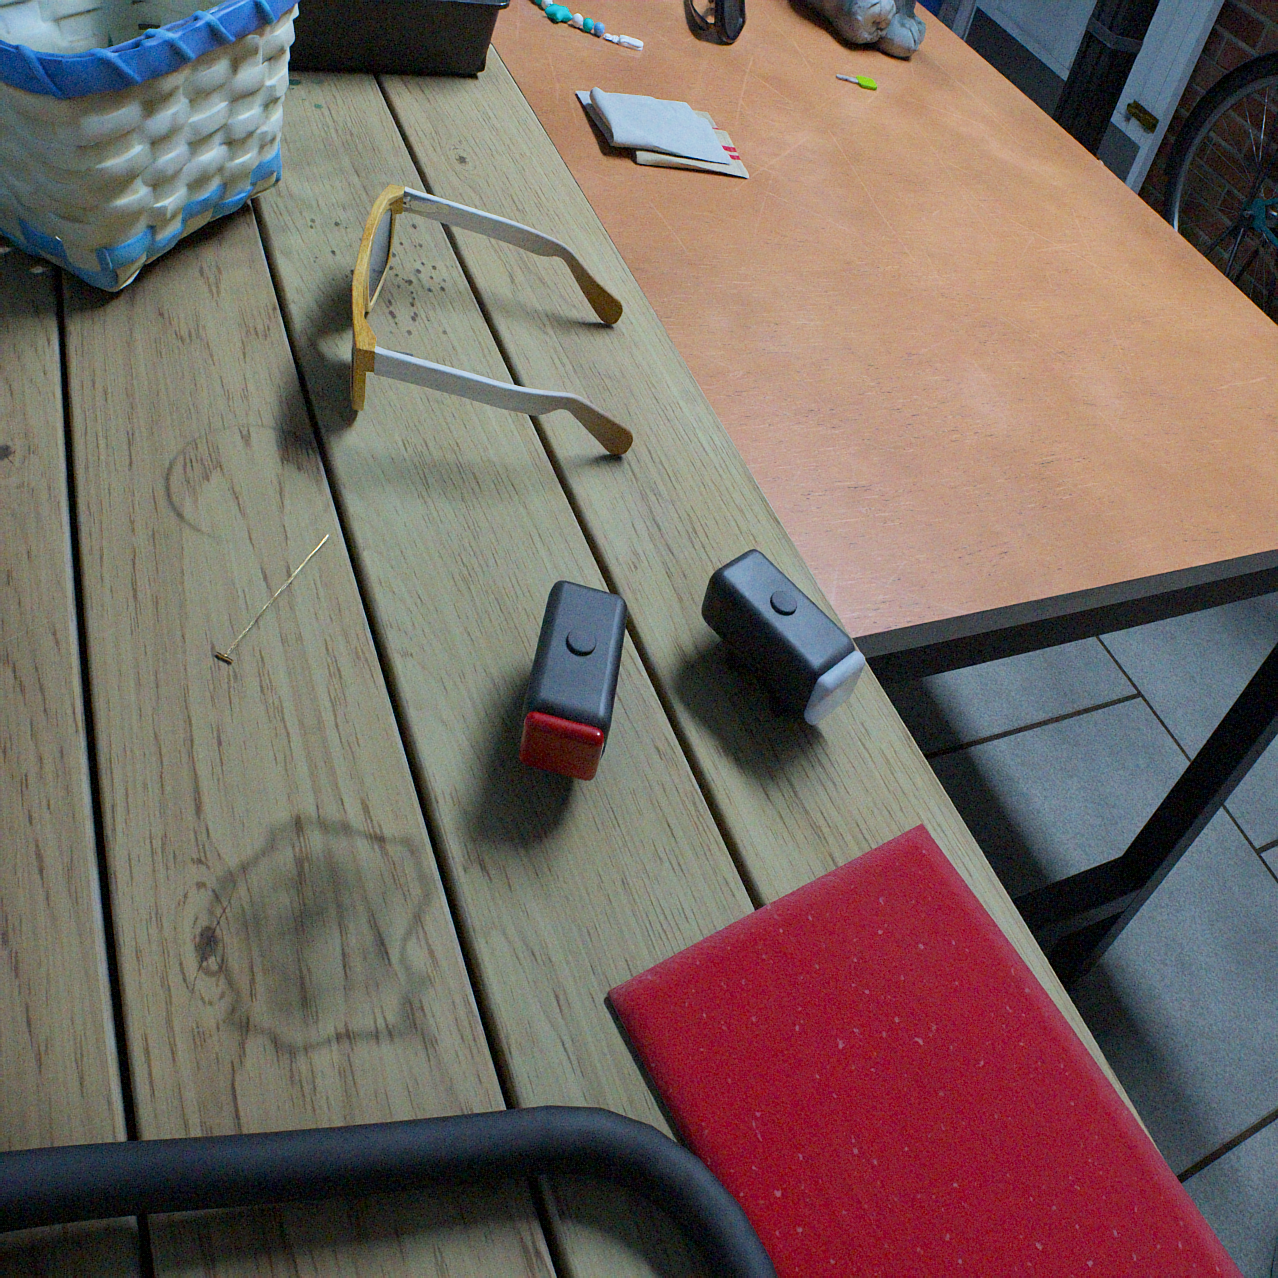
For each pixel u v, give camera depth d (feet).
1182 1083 4.579
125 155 1.604
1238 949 5.137
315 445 1.665
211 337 1.767
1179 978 4.941
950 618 2.170
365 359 1.613
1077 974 4.643
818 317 2.811
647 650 1.560
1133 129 10.585
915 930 1.352
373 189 2.190
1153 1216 1.180
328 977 1.141
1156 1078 4.566
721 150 3.270
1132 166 10.656
